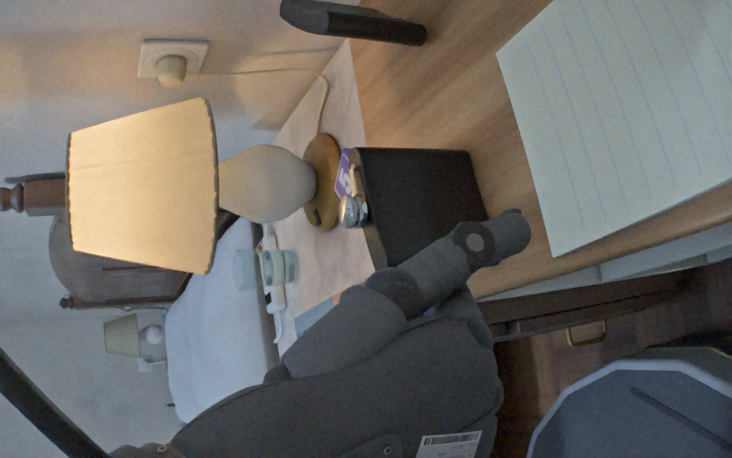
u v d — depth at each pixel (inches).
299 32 25.96
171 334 70.86
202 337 50.47
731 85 8.65
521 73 14.20
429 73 18.68
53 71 24.21
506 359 53.38
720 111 8.97
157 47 24.20
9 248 52.27
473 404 6.83
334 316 6.91
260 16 24.04
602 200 12.08
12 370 4.37
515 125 15.03
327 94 28.68
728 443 21.87
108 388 110.99
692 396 24.23
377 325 6.77
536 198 14.50
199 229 23.36
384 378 6.32
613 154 11.66
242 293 41.39
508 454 53.11
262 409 5.86
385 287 7.21
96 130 23.08
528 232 8.24
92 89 26.94
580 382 31.76
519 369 51.63
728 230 19.11
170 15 22.47
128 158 22.31
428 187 15.96
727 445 21.90
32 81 24.48
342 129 27.23
